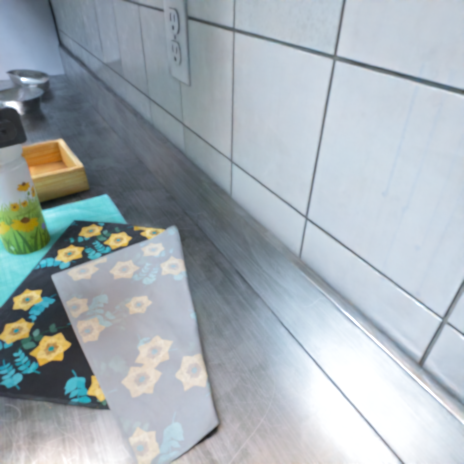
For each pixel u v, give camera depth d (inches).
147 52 24.56
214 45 16.90
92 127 37.83
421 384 11.10
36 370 15.40
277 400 14.60
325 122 12.19
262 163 16.20
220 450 13.08
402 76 9.52
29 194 20.00
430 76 8.79
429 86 8.94
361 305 13.29
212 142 19.96
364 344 12.80
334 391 14.95
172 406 14.15
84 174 26.59
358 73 10.54
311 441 13.38
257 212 17.89
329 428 13.76
